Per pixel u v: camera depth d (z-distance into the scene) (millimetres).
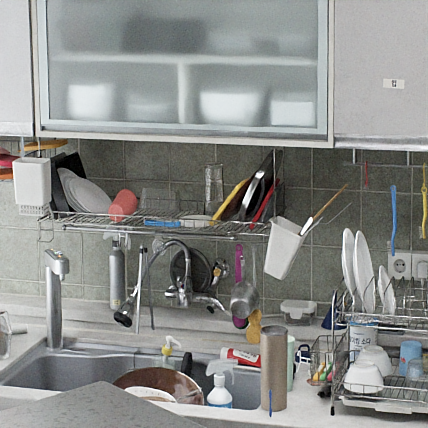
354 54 3638
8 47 3946
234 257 4208
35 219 4396
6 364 3987
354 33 3628
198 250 4172
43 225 4391
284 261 3861
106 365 4146
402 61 3602
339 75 3661
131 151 4251
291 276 4162
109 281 4354
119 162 4270
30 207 4021
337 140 3711
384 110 3640
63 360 4162
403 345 3635
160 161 4228
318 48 3665
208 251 4231
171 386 4012
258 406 3974
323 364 3711
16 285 4460
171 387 4011
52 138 4327
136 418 3208
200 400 3919
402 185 4006
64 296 4413
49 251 4134
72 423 3182
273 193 3900
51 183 4066
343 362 3664
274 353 3545
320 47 3663
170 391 4010
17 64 3947
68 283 4399
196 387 3955
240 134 3793
